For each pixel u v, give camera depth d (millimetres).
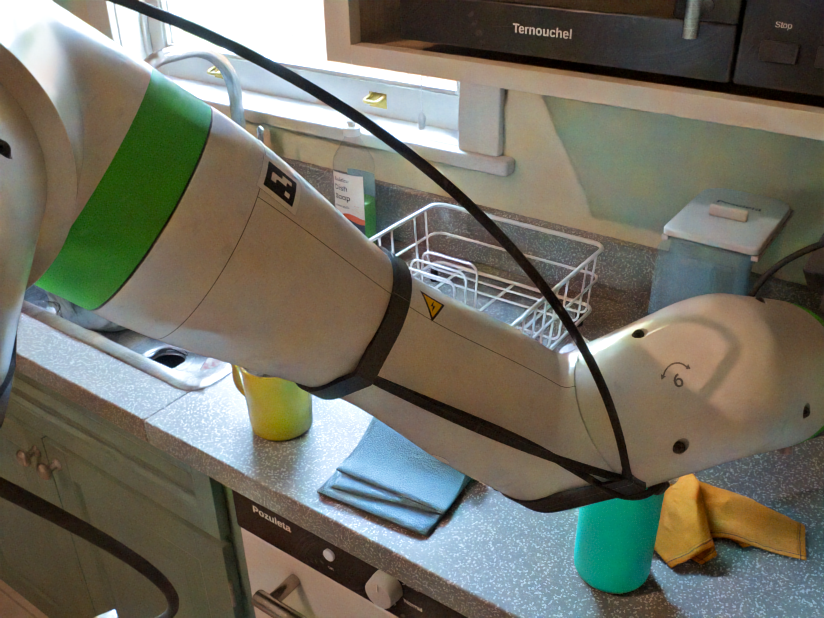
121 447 1190
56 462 1346
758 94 714
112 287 386
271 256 406
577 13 743
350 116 365
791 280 1129
